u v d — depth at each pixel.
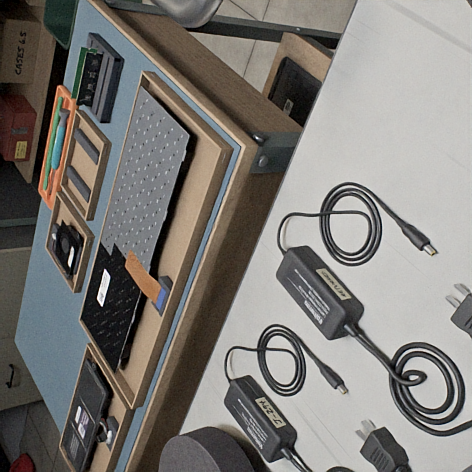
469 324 0.494
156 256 0.767
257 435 0.695
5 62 2.428
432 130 0.525
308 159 0.634
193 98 0.687
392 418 0.586
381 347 0.588
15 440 3.624
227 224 0.688
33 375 1.119
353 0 1.520
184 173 0.705
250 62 1.818
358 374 0.612
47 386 1.076
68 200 0.937
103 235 0.830
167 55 0.783
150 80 0.715
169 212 0.736
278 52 1.096
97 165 0.838
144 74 0.723
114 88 0.800
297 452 0.690
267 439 0.683
